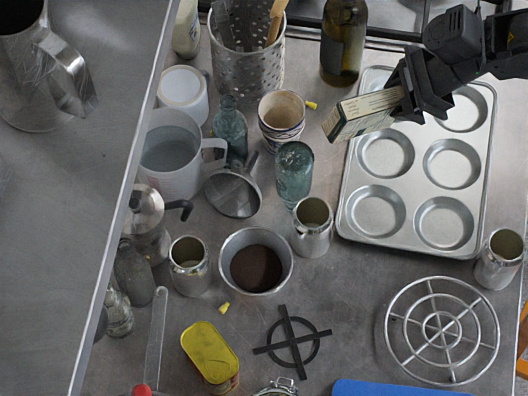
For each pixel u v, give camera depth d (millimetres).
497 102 1875
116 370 1690
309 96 1907
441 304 1735
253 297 1742
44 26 797
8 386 802
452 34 1438
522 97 1904
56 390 801
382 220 1800
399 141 1863
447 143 1855
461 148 1854
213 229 1795
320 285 1750
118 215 871
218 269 1763
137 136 898
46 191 873
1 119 903
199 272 1648
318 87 1915
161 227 1687
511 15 1464
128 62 927
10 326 823
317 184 1831
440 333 1700
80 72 792
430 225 1795
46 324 823
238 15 1860
